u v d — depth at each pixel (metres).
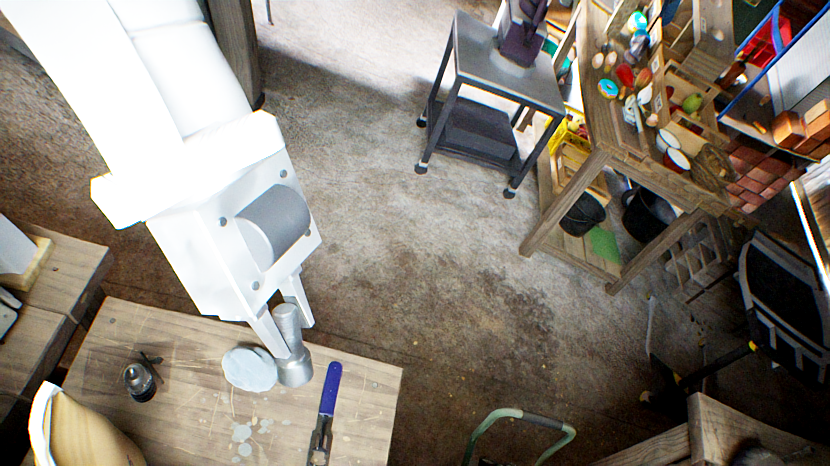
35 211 1.402
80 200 1.470
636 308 2.227
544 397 1.807
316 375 0.606
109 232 1.464
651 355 1.989
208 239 0.203
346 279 1.710
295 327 0.316
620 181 2.752
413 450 1.563
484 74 1.507
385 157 2.037
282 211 0.226
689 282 2.256
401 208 1.930
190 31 0.158
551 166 2.204
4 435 0.527
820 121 2.504
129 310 0.548
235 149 0.155
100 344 0.520
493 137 1.877
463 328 1.796
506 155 1.961
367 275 1.745
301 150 1.898
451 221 1.993
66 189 1.467
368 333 1.659
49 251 0.607
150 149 0.147
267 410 0.570
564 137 2.116
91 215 1.463
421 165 1.984
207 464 0.524
